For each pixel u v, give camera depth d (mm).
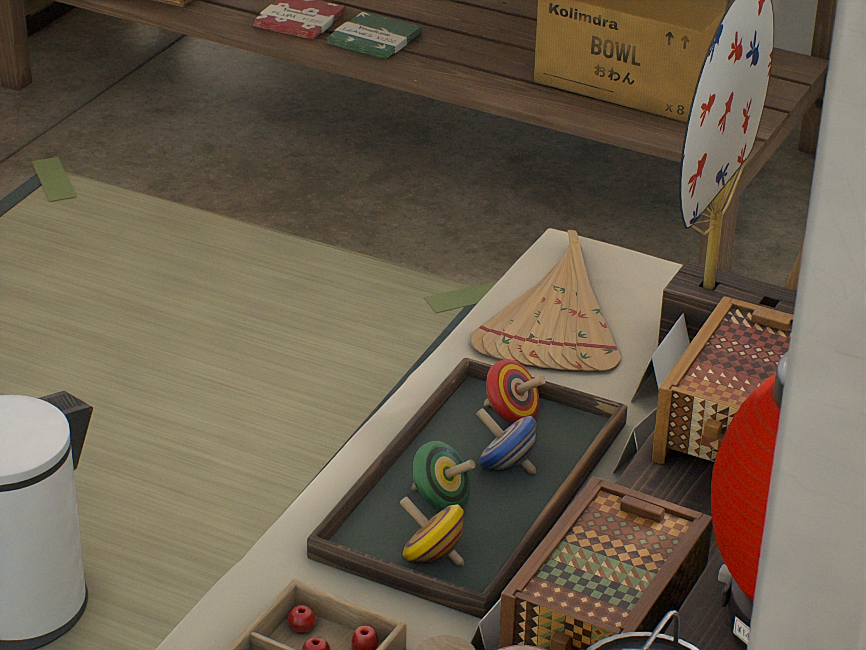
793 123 3531
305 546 1704
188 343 3181
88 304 3267
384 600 1649
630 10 3368
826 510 474
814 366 456
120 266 3364
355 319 3248
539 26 3456
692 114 1721
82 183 3589
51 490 2508
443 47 3624
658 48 3360
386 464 1776
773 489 479
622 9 3371
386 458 1772
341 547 1668
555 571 1421
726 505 1251
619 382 1910
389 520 1723
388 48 3585
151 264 3371
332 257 3401
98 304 3268
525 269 2072
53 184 3581
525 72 3549
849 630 489
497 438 1777
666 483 1621
